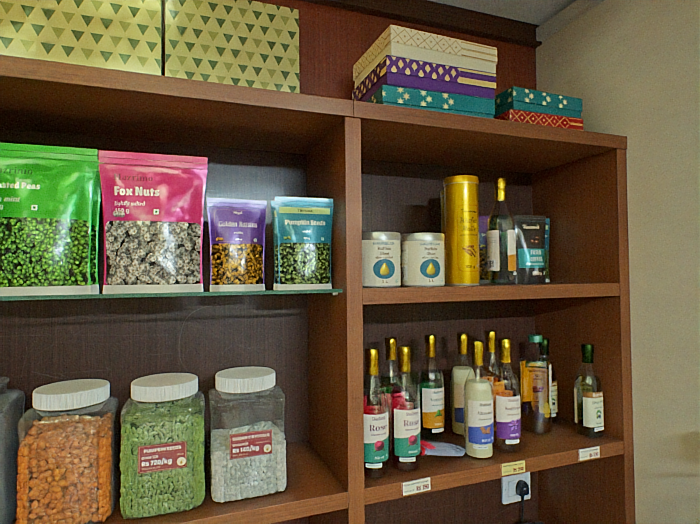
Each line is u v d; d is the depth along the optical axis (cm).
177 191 90.7
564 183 139.4
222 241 98.4
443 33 143.4
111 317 108.0
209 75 112.4
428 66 108.5
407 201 136.0
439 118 103.3
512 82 152.2
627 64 123.7
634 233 121.8
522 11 144.9
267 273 121.0
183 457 86.6
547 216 145.9
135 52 101.1
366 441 100.0
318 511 91.7
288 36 119.6
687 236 109.0
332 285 103.8
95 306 106.9
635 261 121.5
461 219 110.5
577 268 134.8
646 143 118.7
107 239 87.7
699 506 106.4
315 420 117.2
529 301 150.6
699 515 106.4
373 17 135.2
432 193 139.0
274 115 94.7
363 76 119.9
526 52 154.5
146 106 89.0
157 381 91.3
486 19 145.6
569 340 137.6
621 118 125.4
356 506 94.3
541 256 120.1
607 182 125.2
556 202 142.4
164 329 111.9
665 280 114.0
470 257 110.3
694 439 107.5
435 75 109.1
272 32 118.2
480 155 128.7
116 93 82.5
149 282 87.3
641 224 119.9
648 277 118.1
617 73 126.6
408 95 106.8
